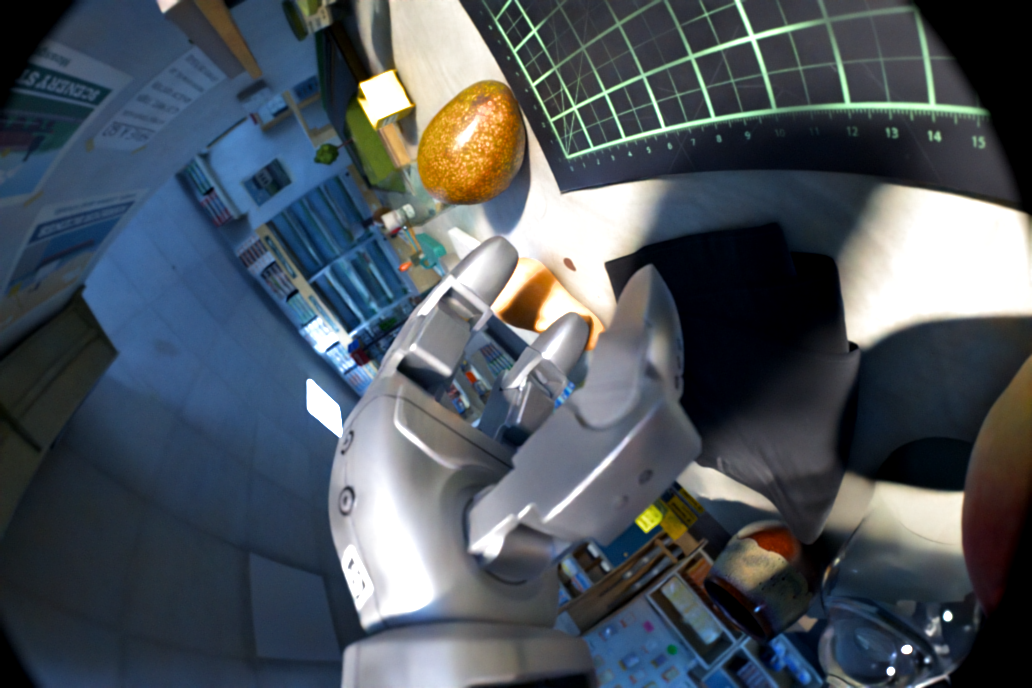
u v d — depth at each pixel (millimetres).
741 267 98
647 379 62
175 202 1798
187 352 1484
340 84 400
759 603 112
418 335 115
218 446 1407
